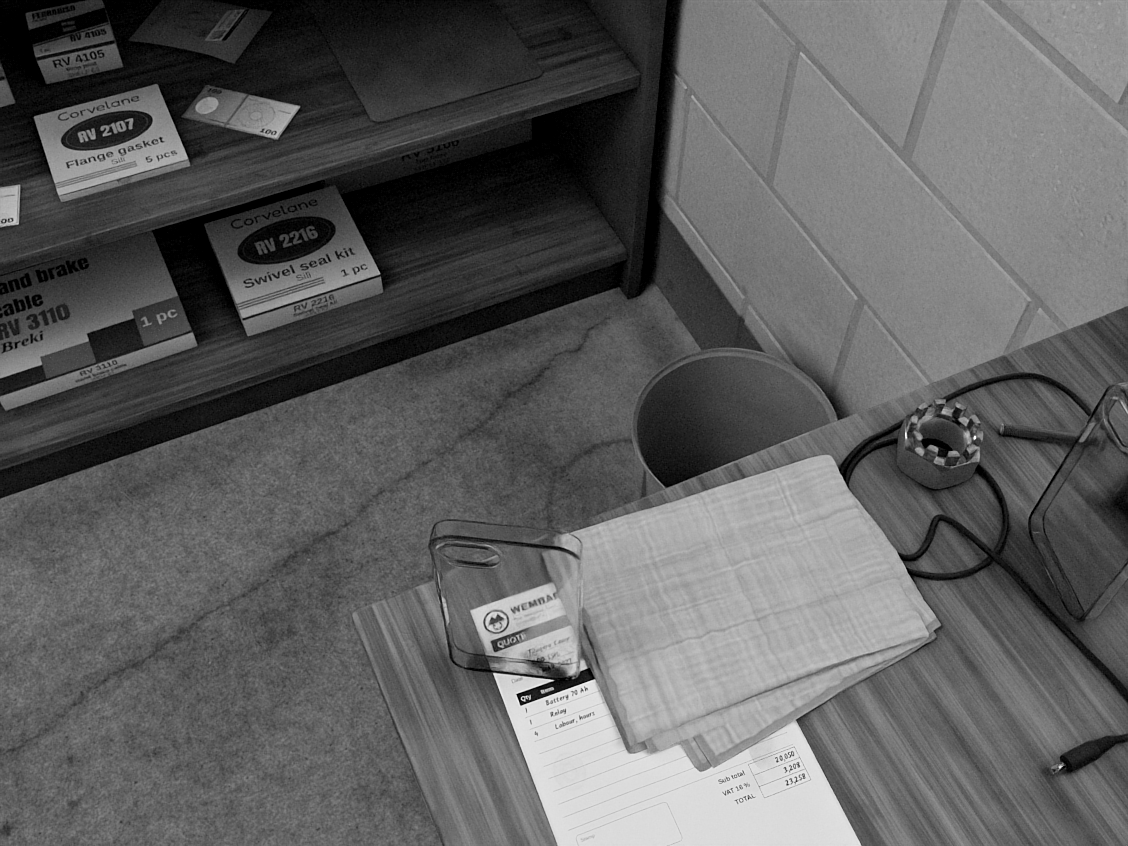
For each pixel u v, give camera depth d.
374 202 1.836
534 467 1.671
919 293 1.219
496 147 1.904
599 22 1.588
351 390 1.748
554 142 1.919
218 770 1.412
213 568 1.571
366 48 1.545
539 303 1.817
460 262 1.764
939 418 0.761
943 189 1.124
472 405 1.734
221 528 1.607
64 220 1.359
